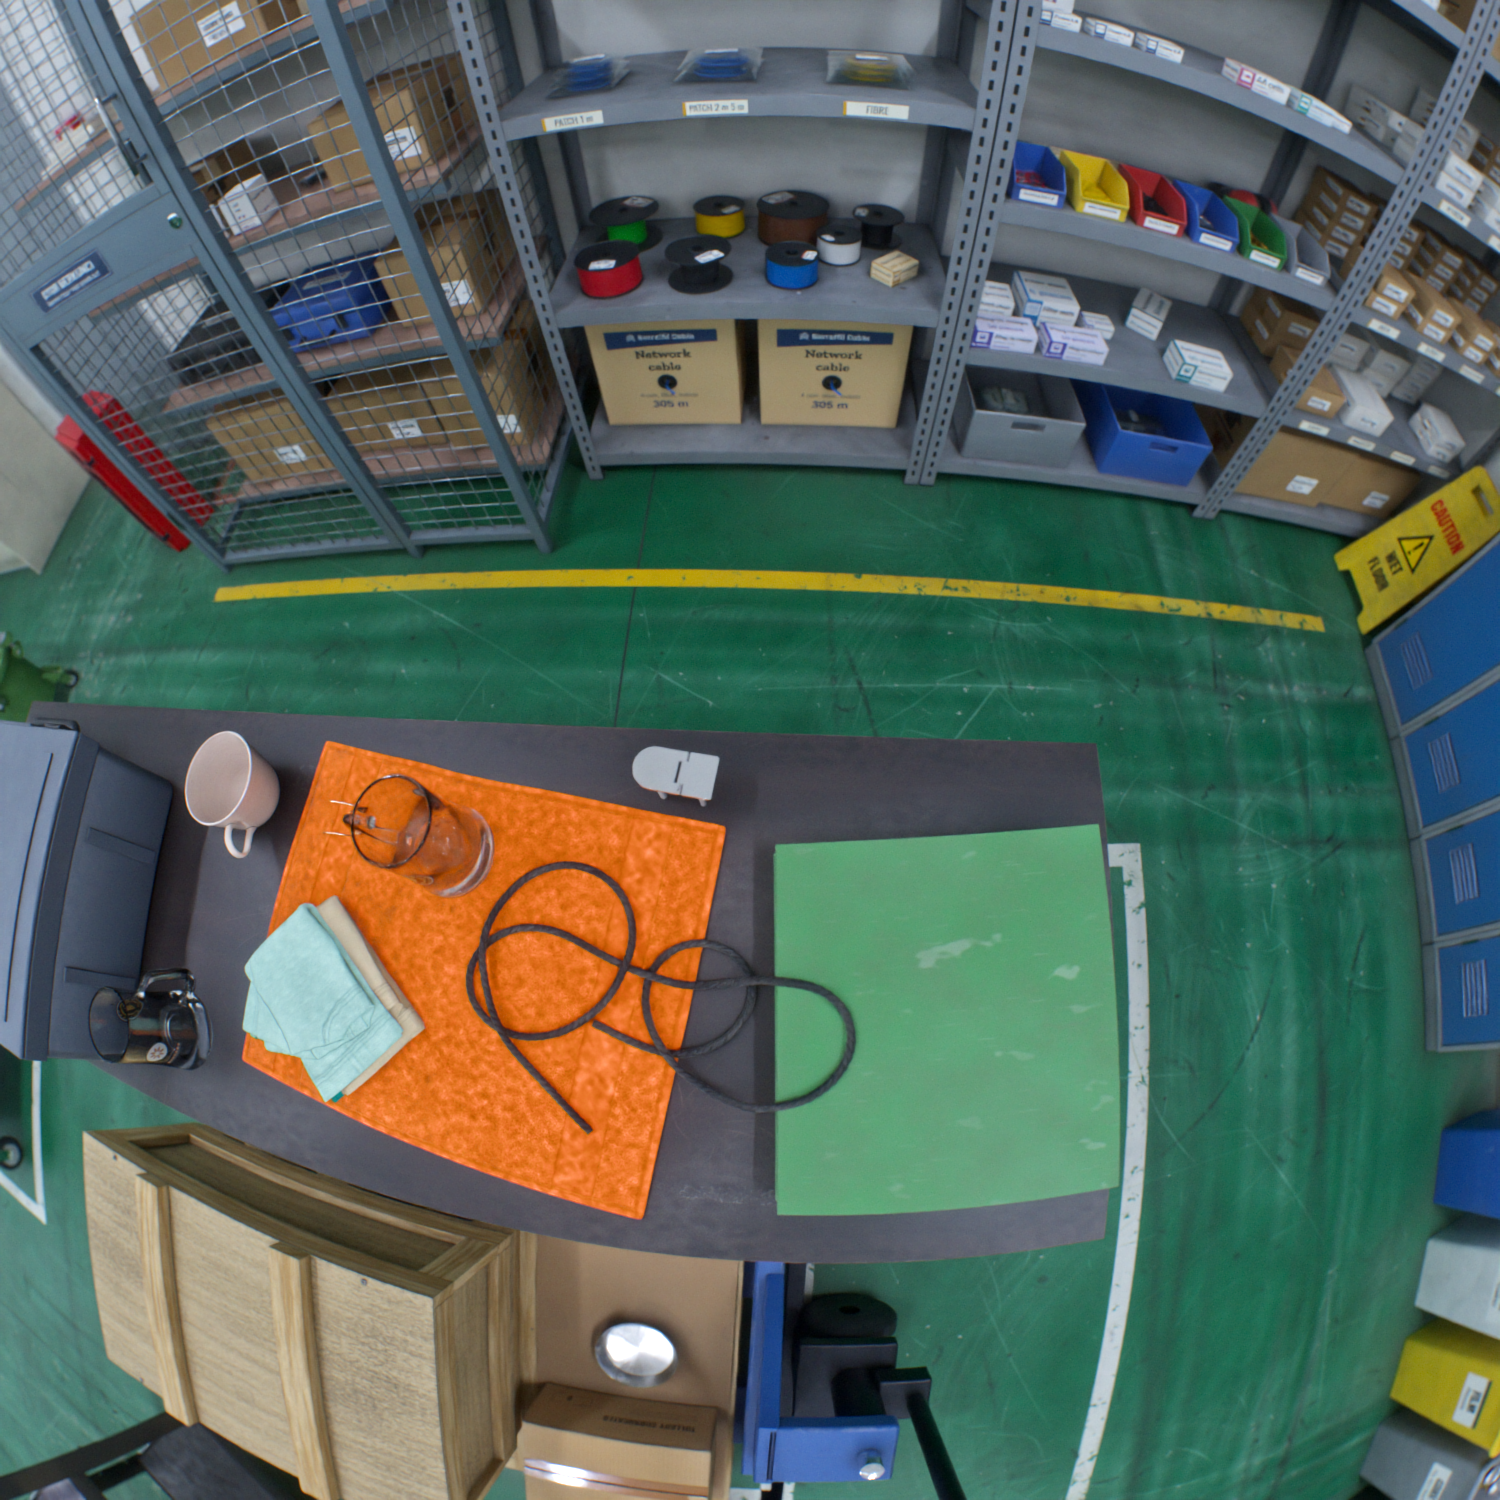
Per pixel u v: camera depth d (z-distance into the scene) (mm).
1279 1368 763
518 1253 943
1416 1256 796
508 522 1736
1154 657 1511
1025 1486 742
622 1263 942
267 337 971
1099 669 1503
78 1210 950
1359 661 1486
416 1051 542
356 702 1543
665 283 1281
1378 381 1271
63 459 1897
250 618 1671
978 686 1497
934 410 1475
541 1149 508
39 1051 380
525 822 627
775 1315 793
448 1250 774
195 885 608
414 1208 909
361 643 1610
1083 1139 437
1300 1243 911
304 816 635
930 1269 1018
